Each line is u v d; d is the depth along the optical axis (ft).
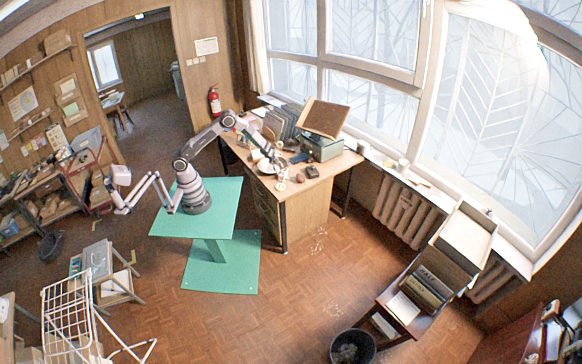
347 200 6.313
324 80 6.392
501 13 1.561
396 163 5.112
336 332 4.079
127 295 4.183
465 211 2.736
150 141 12.067
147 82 19.881
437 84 3.467
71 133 6.758
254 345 3.941
